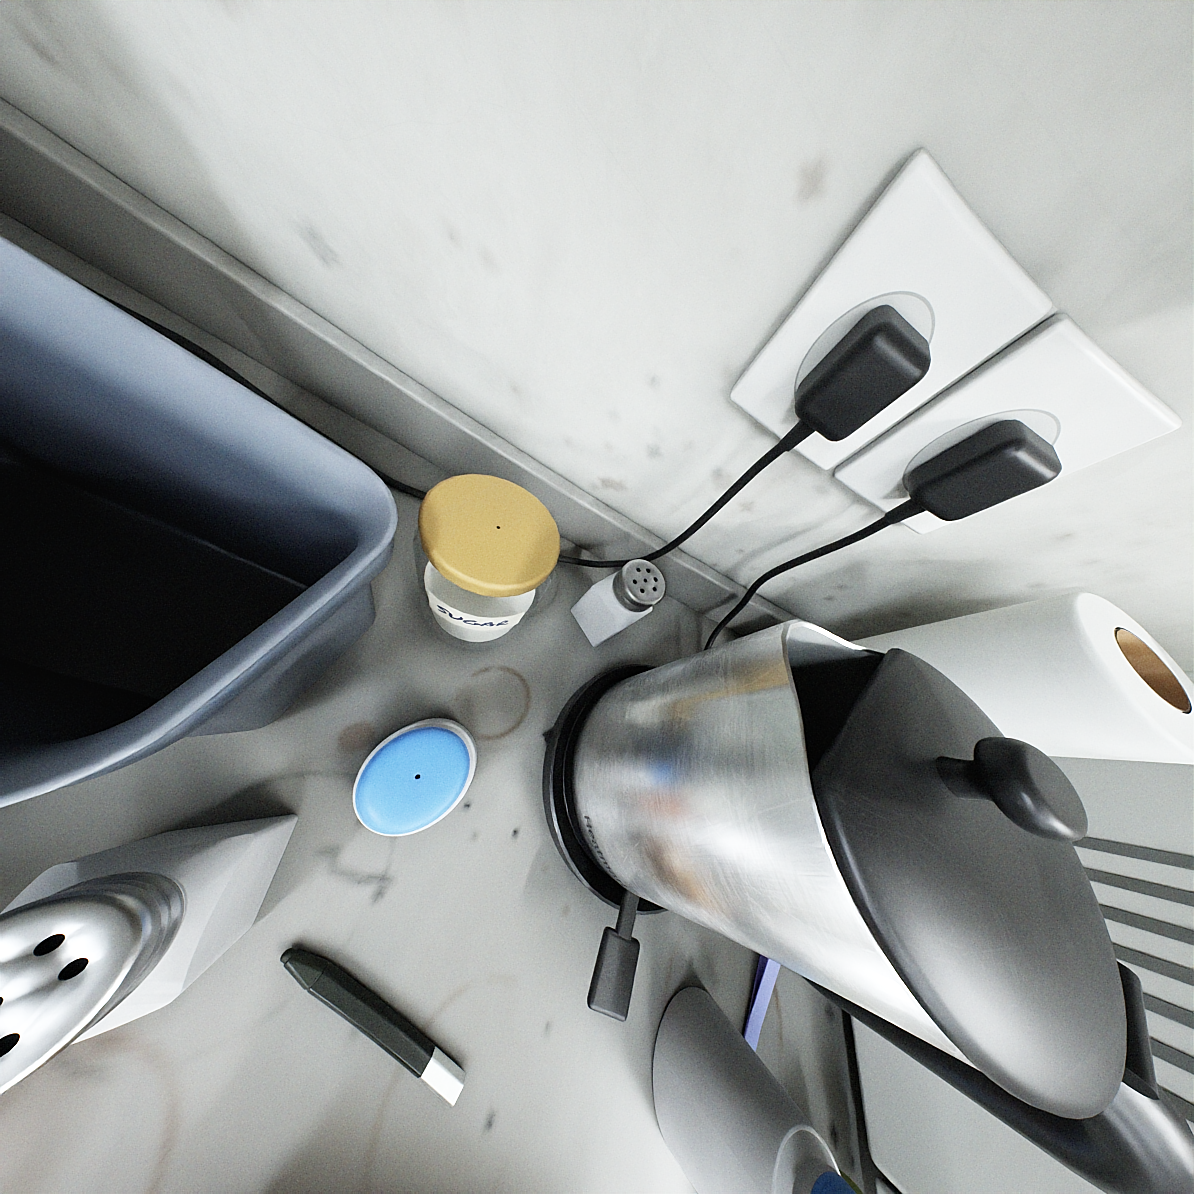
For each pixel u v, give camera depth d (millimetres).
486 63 158
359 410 290
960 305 165
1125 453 208
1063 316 167
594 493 311
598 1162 221
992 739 111
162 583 217
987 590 297
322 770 218
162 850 148
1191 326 170
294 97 184
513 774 257
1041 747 220
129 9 184
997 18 130
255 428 144
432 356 253
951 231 151
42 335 137
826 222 162
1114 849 234
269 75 182
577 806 231
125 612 208
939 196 146
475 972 219
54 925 117
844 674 180
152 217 232
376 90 173
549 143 166
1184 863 219
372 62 168
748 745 129
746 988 284
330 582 131
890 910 96
